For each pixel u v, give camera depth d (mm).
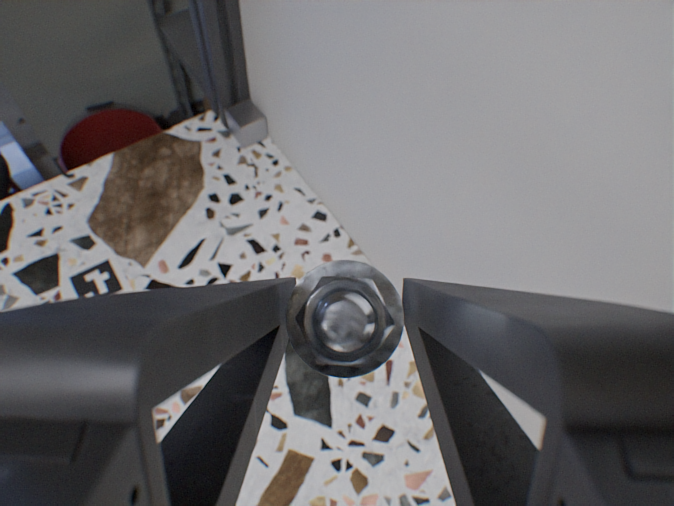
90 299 70
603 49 218
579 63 231
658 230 238
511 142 290
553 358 50
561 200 280
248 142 622
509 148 294
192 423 90
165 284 534
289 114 547
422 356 107
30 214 569
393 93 365
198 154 621
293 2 423
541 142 272
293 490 443
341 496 442
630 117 223
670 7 189
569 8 222
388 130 395
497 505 76
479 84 289
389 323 101
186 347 62
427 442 467
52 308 60
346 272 112
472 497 77
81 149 1523
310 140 534
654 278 253
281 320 113
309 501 440
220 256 553
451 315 85
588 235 276
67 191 587
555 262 308
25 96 1394
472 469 81
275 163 619
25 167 1710
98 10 1327
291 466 453
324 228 576
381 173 438
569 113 248
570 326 53
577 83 236
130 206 580
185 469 82
